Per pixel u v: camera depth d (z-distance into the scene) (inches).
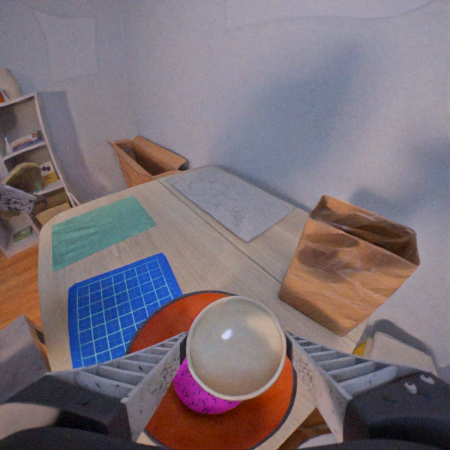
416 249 6.89
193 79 32.76
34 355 12.44
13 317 30.77
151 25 35.71
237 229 19.22
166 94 42.55
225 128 31.58
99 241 17.45
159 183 27.92
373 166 16.80
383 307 20.51
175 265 15.57
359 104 15.50
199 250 17.05
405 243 8.39
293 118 21.56
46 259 15.08
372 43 11.63
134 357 3.28
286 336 4.56
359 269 7.96
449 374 14.06
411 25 8.69
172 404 7.13
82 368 2.31
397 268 6.67
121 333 10.66
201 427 6.14
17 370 11.03
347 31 12.68
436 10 7.93
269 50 19.81
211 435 5.62
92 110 57.09
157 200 23.95
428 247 14.52
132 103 64.27
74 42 40.56
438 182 12.25
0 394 9.93
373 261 7.33
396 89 12.27
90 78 51.26
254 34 20.09
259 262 16.02
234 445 4.76
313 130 20.29
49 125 49.55
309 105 19.40
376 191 17.42
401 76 11.29
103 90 56.17
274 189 28.48
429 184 13.04
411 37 8.96
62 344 9.37
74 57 43.76
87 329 10.51
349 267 8.27
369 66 13.11
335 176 20.40
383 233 9.10
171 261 15.91
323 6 12.59
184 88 36.04
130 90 61.29
